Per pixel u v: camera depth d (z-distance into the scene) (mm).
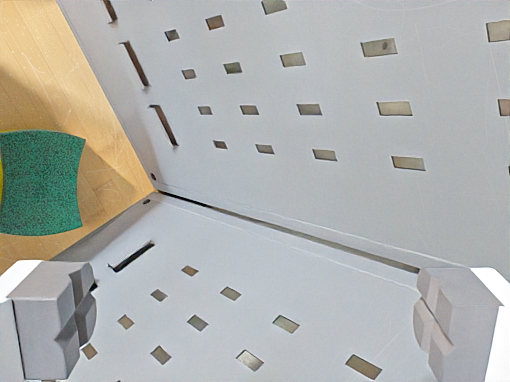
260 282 270
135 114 400
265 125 261
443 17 151
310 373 200
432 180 192
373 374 281
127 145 452
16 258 401
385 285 230
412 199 207
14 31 381
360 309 222
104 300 318
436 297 91
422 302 99
